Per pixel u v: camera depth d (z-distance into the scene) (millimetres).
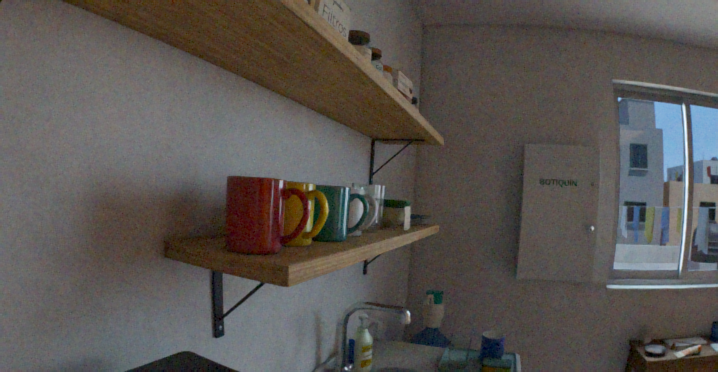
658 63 1503
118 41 357
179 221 498
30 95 248
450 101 1842
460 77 1830
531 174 1569
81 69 311
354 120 973
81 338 314
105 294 361
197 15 362
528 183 1572
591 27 1597
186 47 457
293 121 794
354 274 1177
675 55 1467
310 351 904
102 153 360
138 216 422
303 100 778
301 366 857
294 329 828
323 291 972
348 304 1139
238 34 427
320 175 931
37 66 249
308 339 894
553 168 1540
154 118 439
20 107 237
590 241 1474
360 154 1176
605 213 1588
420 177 1872
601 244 1587
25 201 253
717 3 981
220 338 580
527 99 1726
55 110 285
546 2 1460
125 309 391
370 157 1262
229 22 389
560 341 1617
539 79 1709
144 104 418
